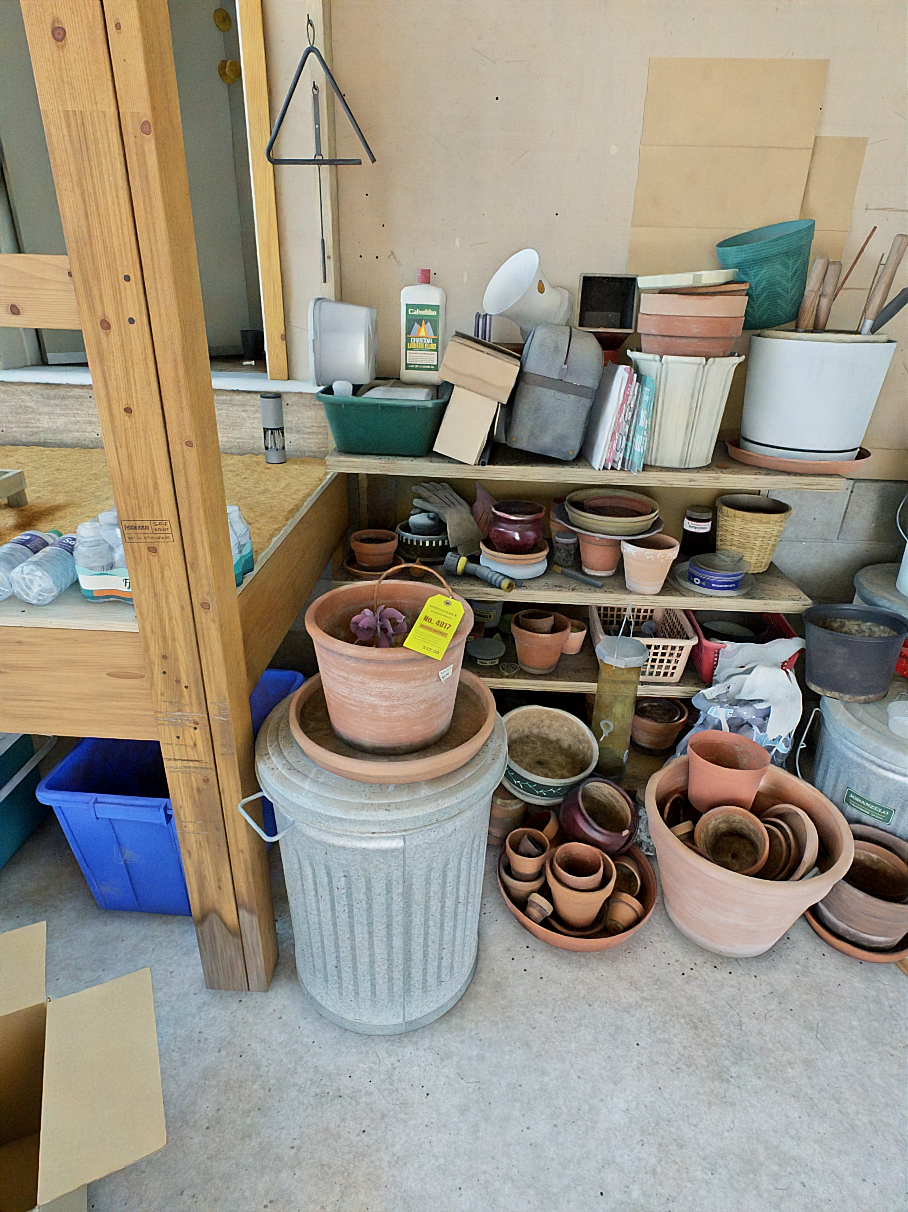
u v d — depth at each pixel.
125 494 0.989
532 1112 1.246
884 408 2.063
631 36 1.719
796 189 1.827
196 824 1.249
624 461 1.722
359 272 1.975
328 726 1.253
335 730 1.215
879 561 2.279
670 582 1.945
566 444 1.729
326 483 1.931
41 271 0.905
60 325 0.932
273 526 1.551
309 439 2.124
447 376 1.656
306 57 1.655
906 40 1.697
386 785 1.127
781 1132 1.228
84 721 1.211
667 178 1.831
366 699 1.118
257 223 1.919
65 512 1.588
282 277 1.990
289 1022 1.383
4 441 2.172
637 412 1.667
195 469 0.970
